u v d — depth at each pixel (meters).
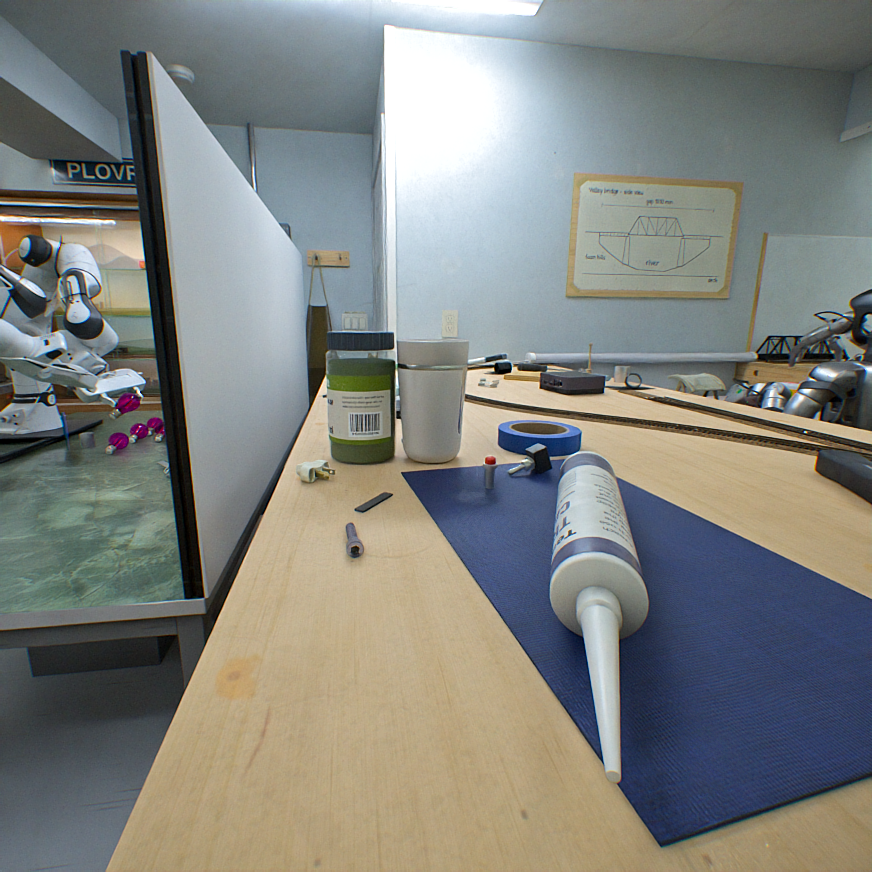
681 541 0.357
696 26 1.682
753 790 0.166
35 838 0.896
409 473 0.516
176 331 0.623
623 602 0.230
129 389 1.474
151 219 0.595
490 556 0.333
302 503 0.435
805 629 0.254
